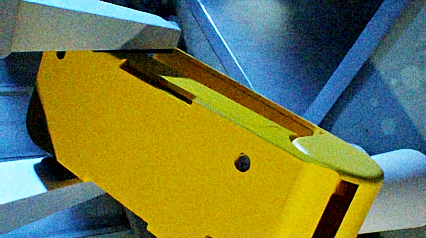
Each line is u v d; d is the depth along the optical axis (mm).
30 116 170
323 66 622
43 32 127
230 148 128
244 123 129
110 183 151
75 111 158
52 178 164
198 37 639
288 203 120
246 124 129
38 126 168
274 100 547
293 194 120
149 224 143
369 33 418
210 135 131
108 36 145
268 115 166
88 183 170
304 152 126
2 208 146
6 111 685
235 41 597
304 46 639
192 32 650
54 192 159
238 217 127
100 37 142
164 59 199
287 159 120
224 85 179
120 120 148
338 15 717
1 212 146
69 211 618
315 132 154
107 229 616
